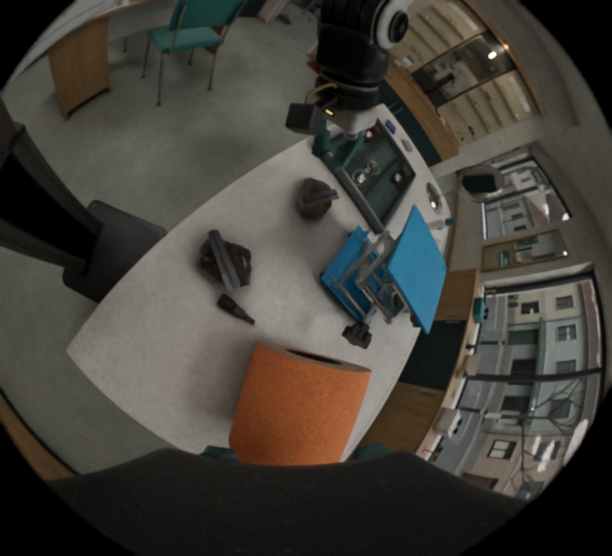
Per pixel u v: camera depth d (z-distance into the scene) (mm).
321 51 132
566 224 1021
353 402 192
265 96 1470
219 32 1036
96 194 787
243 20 1541
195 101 1153
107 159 824
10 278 362
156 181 990
